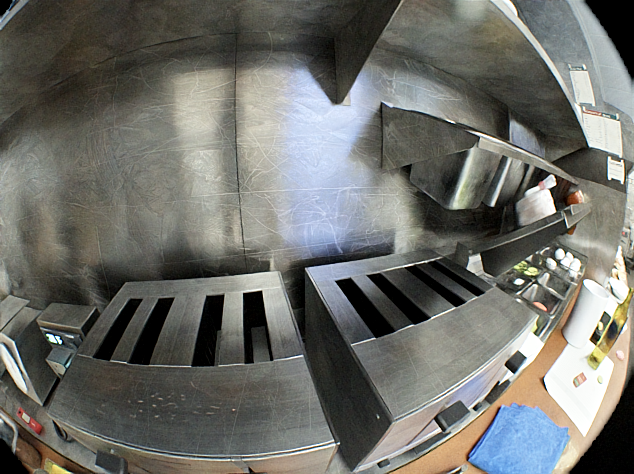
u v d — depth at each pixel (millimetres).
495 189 351
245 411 144
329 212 464
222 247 435
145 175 357
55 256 333
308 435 123
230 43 318
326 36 344
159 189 372
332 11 252
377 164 456
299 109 389
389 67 394
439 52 328
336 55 359
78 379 120
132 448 80
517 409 184
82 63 214
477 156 275
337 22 288
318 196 448
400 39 317
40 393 148
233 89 351
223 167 391
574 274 372
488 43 217
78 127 281
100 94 277
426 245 558
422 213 523
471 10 151
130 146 333
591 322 181
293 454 107
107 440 75
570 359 200
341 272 380
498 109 495
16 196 248
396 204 496
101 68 256
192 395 152
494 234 646
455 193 320
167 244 406
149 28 217
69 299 370
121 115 308
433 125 290
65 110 255
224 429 124
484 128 500
